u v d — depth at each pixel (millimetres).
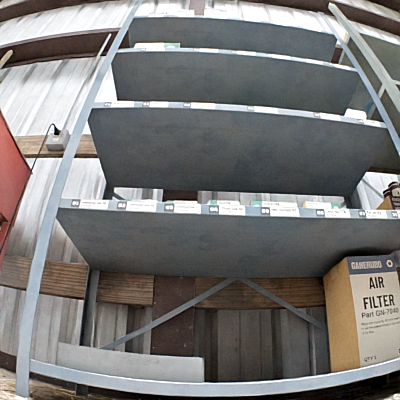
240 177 1266
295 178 1264
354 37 1273
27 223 1458
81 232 860
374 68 1131
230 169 1224
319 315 1280
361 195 1662
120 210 754
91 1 3095
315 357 1171
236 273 1103
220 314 1275
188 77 1280
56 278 1112
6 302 1207
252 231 832
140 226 818
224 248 923
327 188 1318
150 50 1166
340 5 3086
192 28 1425
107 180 1292
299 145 1100
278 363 1186
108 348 966
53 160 1725
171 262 1022
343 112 1404
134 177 1273
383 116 1028
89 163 1686
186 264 1034
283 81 1281
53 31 2647
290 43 1475
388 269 887
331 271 995
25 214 1480
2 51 2190
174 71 1253
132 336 1000
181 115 996
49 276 1113
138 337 1226
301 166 1199
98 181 1659
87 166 1679
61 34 2203
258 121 1011
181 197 1353
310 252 953
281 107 1406
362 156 1133
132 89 1329
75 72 2186
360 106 1712
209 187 1326
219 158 1171
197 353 1175
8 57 2085
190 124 1029
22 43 2166
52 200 754
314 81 1267
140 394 1053
